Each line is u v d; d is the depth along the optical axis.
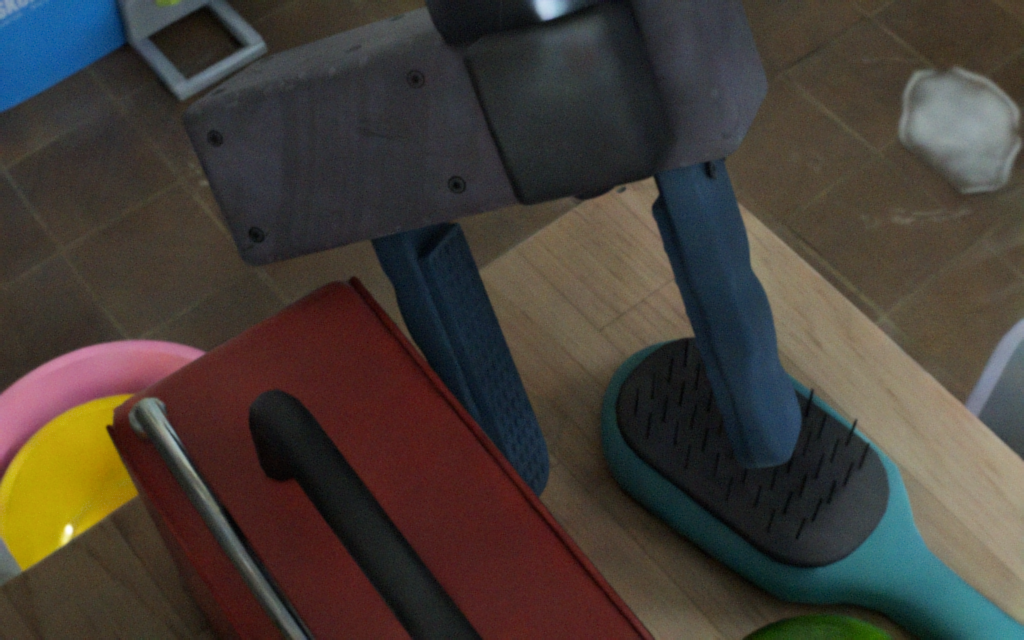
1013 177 1.581
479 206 0.335
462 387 0.372
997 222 1.547
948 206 1.560
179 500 0.338
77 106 1.676
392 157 0.336
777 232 1.546
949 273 1.511
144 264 1.544
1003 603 0.441
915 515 0.459
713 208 0.330
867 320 0.501
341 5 1.752
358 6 1.752
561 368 0.494
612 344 0.498
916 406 0.481
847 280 1.511
